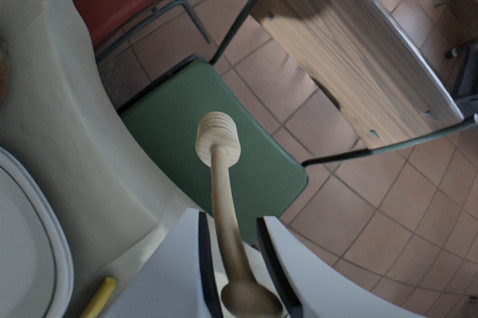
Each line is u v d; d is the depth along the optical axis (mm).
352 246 727
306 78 1029
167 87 371
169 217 126
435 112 311
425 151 1188
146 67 655
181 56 760
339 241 719
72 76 118
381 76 335
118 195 85
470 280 805
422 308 571
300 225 689
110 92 517
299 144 872
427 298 637
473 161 1344
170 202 157
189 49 790
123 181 101
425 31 1641
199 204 292
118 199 82
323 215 758
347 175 907
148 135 302
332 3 321
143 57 661
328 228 734
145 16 722
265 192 383
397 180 1015
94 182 71
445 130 309
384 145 368
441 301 635
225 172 64
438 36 1701
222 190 52
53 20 109
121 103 532
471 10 2178
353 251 714
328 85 386
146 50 679
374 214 865
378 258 736
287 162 442
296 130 893
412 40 1527
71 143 71
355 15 316
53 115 65
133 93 582
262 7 364
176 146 329
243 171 382
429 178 1114
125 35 388
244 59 910
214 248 140
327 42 352
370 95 355
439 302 626
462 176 1237
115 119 187
